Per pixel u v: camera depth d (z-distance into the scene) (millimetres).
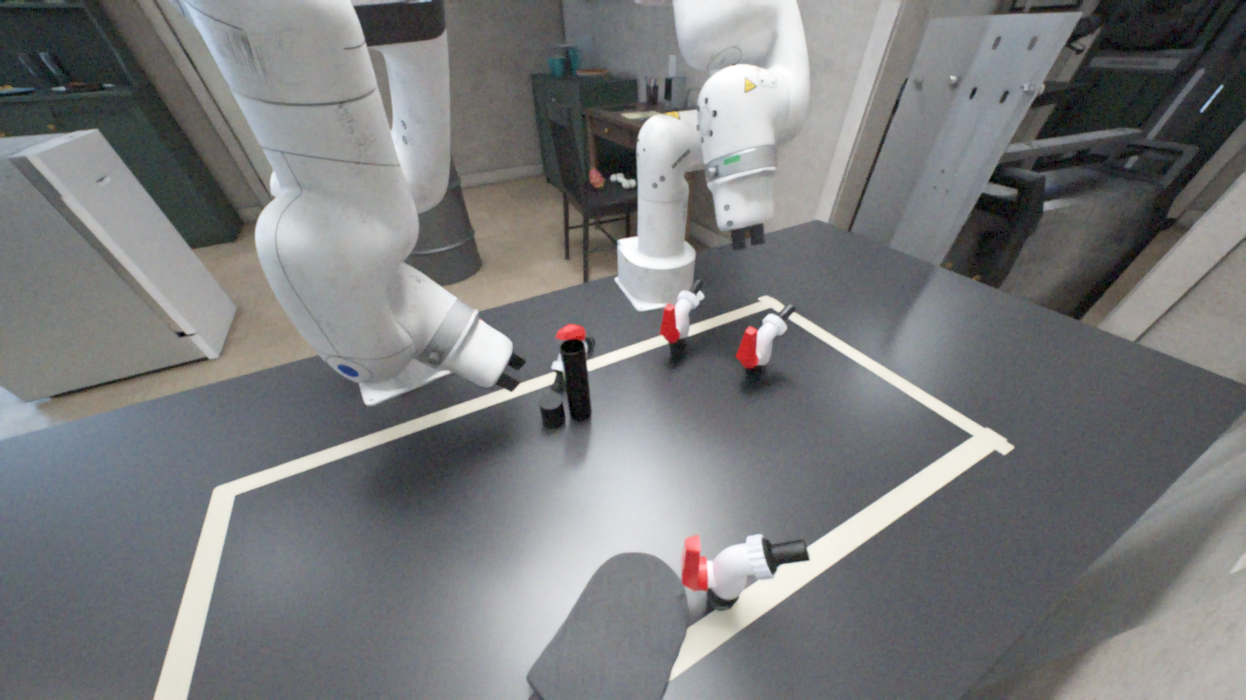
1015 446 456
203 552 383
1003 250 969
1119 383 529
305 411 523
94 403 1646
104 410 1613
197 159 2803
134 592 358
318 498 424
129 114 2345
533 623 331
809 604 337
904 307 679
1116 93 2787
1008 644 313
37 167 1317
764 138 417
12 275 1423
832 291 724
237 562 375
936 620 326
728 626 326
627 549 375
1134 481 419
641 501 413
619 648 312
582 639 316
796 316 665
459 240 2269
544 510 408
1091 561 359
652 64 2594
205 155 2875
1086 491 412
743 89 400
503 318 681
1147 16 1657
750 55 433
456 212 2198
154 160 2489
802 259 824
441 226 2155
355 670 310
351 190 272
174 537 396
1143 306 1108
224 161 2937
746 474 435
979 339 607
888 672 301
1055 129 2509
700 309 688
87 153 1525
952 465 438
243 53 210
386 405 528
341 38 225
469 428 494
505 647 318
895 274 767
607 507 409
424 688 300
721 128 417
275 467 456
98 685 307
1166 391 516
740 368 568
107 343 1646
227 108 2801
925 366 563
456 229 2229
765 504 407
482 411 515
